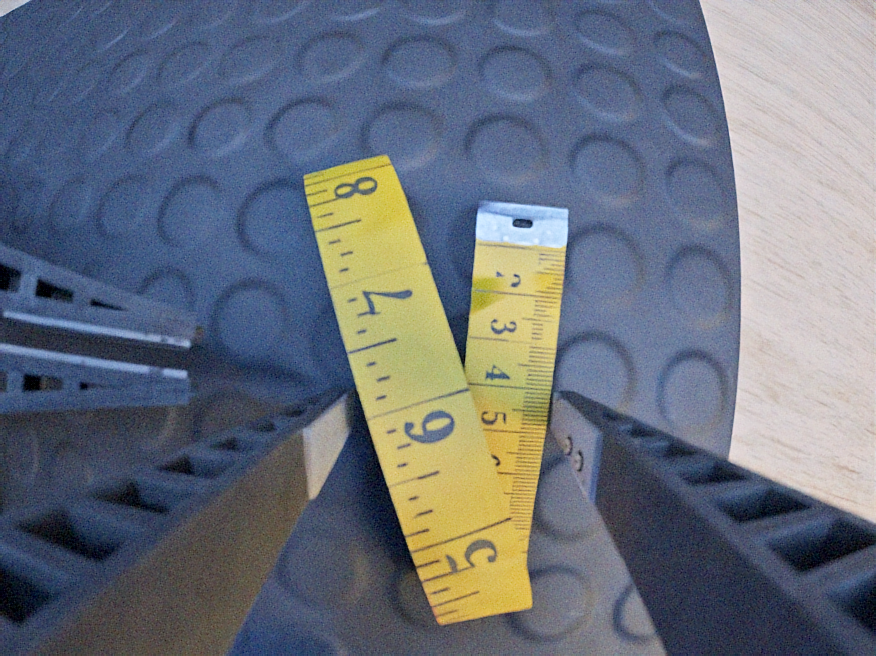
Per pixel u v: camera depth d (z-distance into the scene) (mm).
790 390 110
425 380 85
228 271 115
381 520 104
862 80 130
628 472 56
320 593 102
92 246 118
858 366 110
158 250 117
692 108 120
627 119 120
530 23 126
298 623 100
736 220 114
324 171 98
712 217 114
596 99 121
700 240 113
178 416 109
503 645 98
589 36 125
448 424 84
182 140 123
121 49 133
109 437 109
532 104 121
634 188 116
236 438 62
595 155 118
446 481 81
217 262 116
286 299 113
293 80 125
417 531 79
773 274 116
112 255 117
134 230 118
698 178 116
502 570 79
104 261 117
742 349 112
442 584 78
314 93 123
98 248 118
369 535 104
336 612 101
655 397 107
